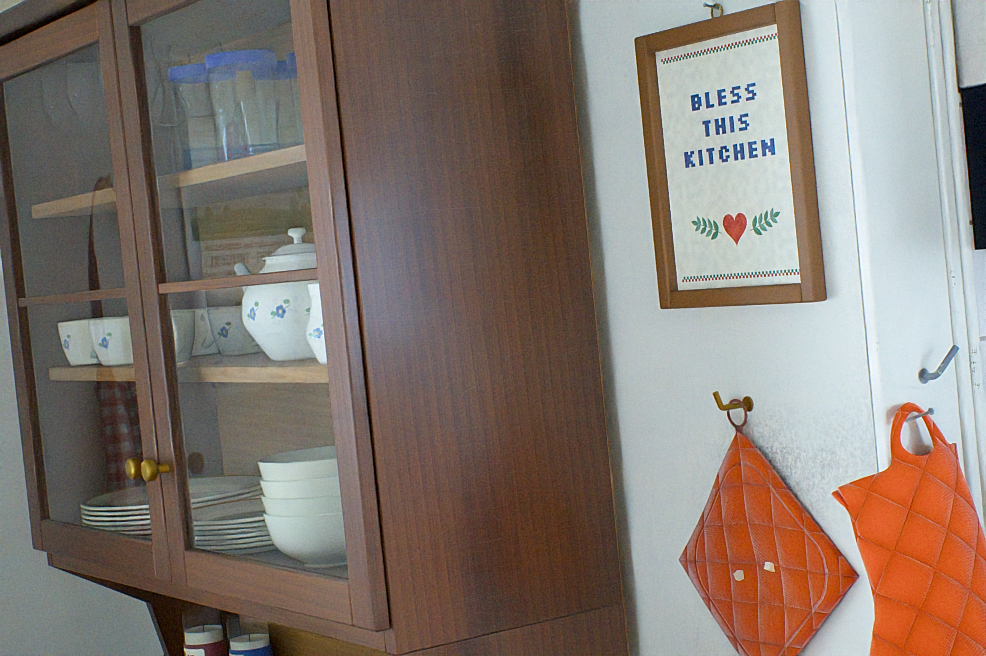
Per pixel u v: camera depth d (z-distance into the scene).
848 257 1.628
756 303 1.712
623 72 1.870
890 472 1.589
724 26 1.708
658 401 1.878
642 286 1.881
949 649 1.555
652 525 1.909
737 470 1.756
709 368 1.805
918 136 1.641
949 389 1.656
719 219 1.762
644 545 1.924
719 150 1.751
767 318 1.726
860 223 1.611
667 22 1.804
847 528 1.665
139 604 2.957
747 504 1.748
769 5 1.654
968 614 1.573
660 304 1.832
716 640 1.840
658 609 1.915
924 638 1.552
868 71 1.609
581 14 1.920
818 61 1.634
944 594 1.566
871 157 1.609
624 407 1.928
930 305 1.645
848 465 1.655
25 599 2.854
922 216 1.642
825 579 1.677
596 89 1.911
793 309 1.695
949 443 1.628
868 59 1.609
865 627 1.658
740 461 1.752
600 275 1.939
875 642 1.557
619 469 1.947
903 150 1.631
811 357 1.681
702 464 1.829
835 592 1.669
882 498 1.581
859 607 1.662
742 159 1.725
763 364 1.737
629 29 1.855
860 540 1.576
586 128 1.933
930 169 1.649
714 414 1.806
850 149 1.612
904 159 1.631
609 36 1.884
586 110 1.930
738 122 1.724
